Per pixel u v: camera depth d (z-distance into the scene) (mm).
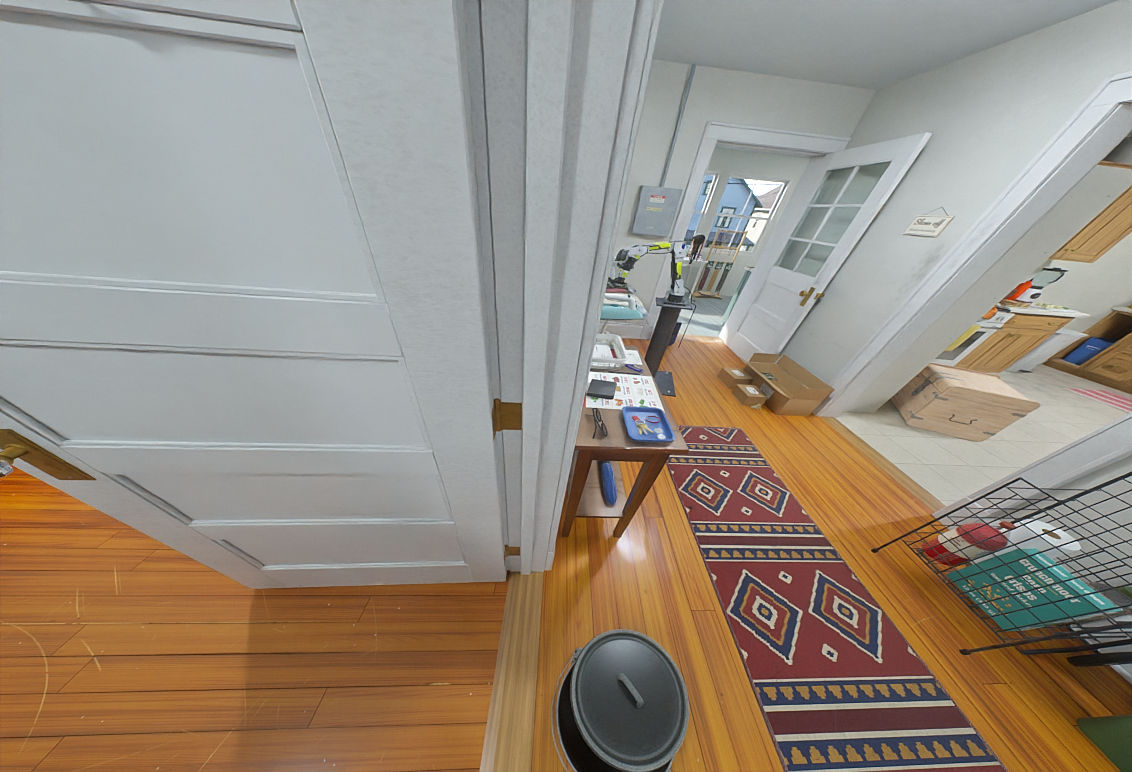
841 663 1024
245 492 678
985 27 1432
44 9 225
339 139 280
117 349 424
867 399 2383
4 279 349
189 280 367
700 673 975
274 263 359
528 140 308
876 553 1394
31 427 504
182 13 229
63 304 368
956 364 3150
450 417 535
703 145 2326
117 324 389
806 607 1166
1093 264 3034
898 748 865
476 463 632
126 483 621
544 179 330
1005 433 2384
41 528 1185
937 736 893
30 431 506
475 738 819
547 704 886
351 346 428
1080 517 1188
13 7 224
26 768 721
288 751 774
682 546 1344
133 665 883
